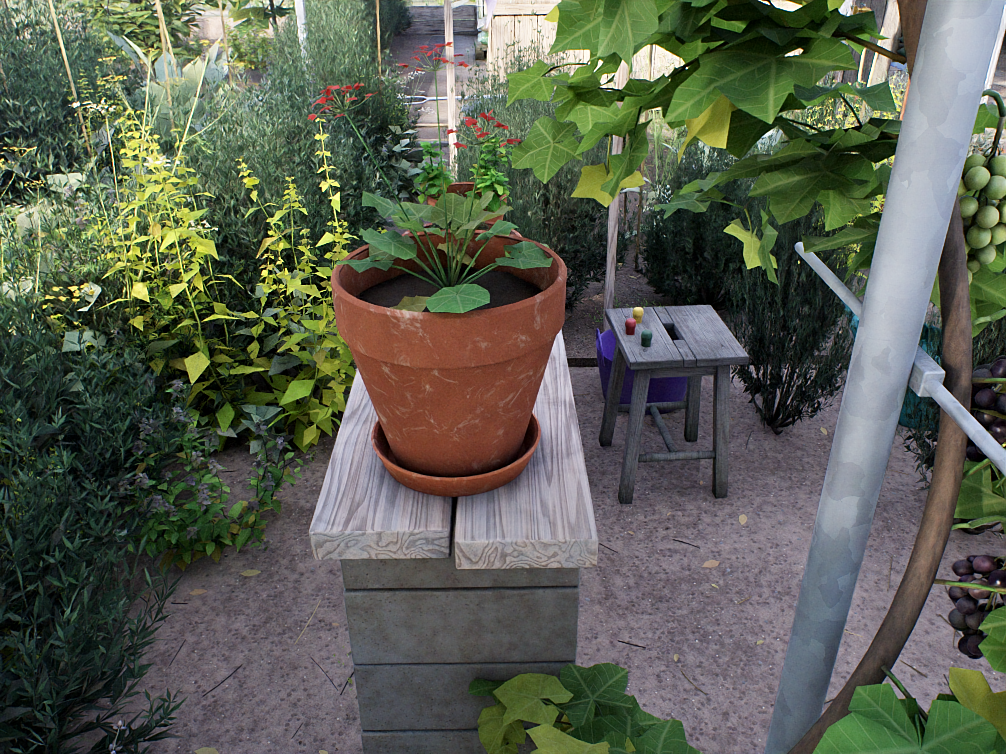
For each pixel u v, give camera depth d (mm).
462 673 1220
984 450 591
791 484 2301
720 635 1818
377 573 1135
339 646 1803
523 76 958
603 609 1892
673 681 1709
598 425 2583
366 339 909
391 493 1033
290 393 2334
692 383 2376
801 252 942
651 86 855
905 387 690
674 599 1917
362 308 891
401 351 890
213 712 1654
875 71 7120
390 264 928
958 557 2028
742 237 1008
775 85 661
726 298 2983
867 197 827
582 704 1109
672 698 1672
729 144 811
